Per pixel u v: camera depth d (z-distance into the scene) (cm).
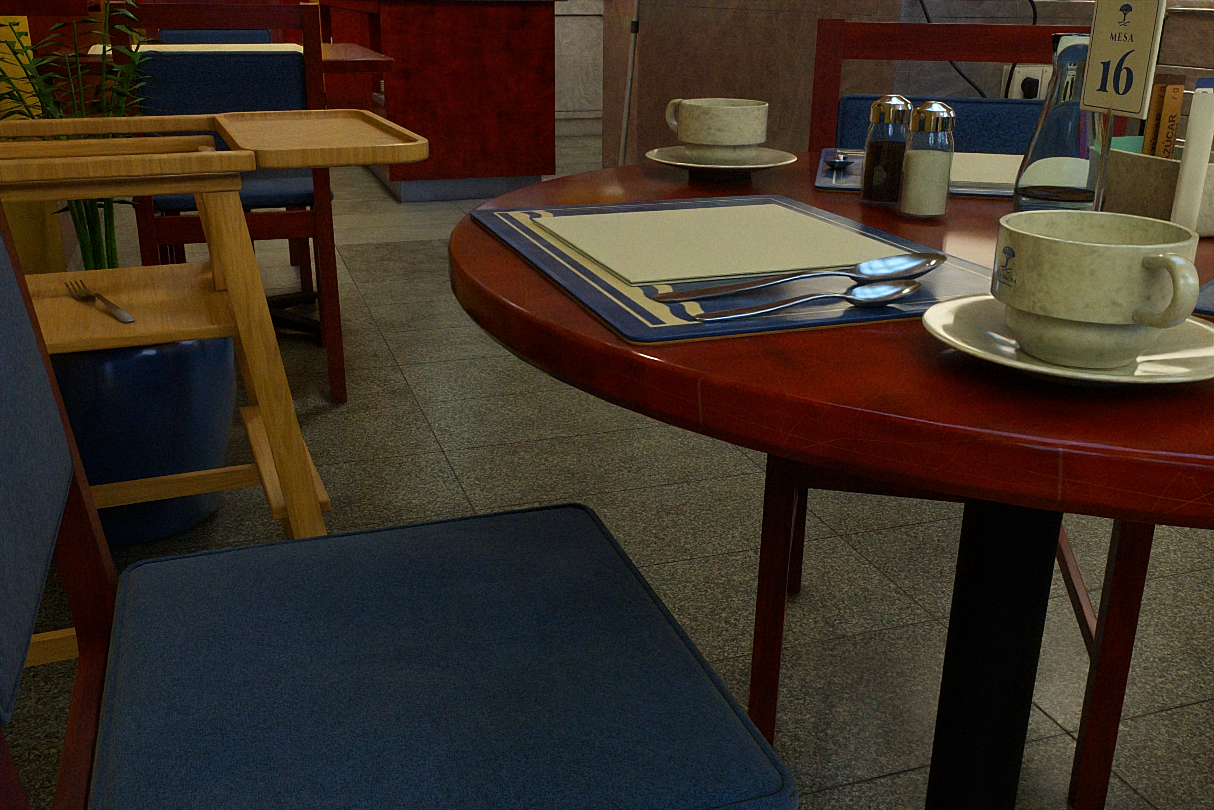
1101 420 47.3
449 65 493.2
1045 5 283.3
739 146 104.7
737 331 57.8
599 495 217.5
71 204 187.3
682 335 56.8
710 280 67.3
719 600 180.7
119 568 188.2
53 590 181.2
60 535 85.0
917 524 207.3
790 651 167.0
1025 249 50.1
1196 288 45.9
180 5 227.2
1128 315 48.7
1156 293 48.6
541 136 516.8
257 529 202.3
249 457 233.0
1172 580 188.6
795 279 64.8
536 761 67.5
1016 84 282.9
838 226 83.2
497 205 92.2
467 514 209.0
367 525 204.3
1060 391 50.7
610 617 83.1
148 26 227.1
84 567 86.4
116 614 84.2
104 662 84.5
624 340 57.0
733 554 195.5
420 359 295.4
